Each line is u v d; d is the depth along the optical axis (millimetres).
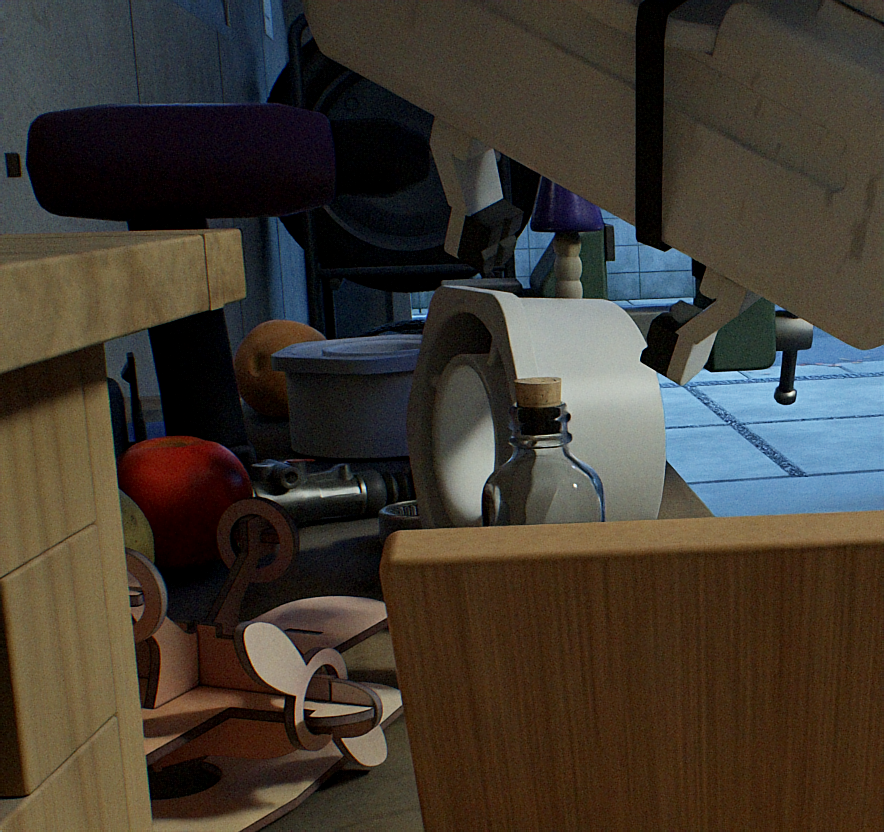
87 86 1594
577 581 210
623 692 222
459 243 490
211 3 2760
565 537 211
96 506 257
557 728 225
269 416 1127
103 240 236
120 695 264
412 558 207
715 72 419
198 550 671
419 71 456
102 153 778
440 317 645
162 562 672
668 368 476
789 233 427
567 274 1020
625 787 233
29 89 1348
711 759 232
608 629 215
